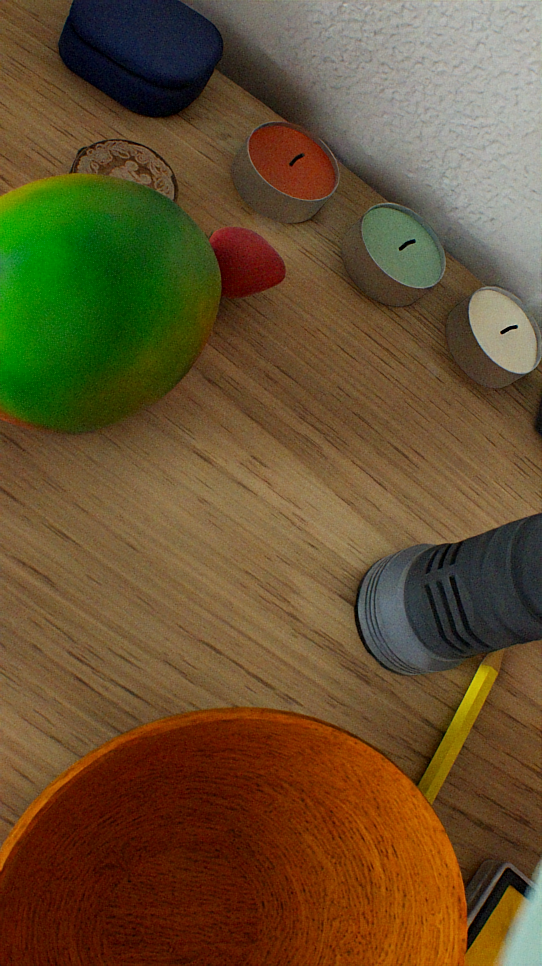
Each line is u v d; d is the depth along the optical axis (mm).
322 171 287
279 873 201
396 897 190
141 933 184
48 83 262
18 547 211
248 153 271
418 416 285
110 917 182
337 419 270
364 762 182
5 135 248
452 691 256
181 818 194
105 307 156
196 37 265
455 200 320
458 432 291
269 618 237
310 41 290
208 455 245
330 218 298
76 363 162
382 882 193
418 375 291
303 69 302
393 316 295
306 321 277
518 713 265
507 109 274
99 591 217
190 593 229
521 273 333
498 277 341
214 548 236
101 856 182
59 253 147
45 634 207
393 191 332
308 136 290
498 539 198
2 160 245
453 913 176
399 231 295
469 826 243
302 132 289
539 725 268
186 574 230
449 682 257
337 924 195
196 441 245
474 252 337
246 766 192
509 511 291
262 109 302
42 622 208
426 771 239
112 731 207
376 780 185
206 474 243
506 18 243
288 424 261
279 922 197
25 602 208
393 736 242
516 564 192
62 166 254
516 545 194
